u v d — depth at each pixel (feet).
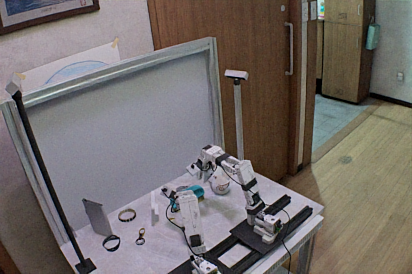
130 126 4.099
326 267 5.850
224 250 3.510
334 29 11.446
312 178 8.402
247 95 6.544
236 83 4.173
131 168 4.309
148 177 4.546
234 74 4.123
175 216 4.148
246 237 3.545
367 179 8.059
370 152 9.148
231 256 3.472
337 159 9.039
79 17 3.715
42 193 3.453
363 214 6.963
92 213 3.792
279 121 7.637
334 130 10.543
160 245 3.718
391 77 11.682
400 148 9.131
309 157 8.931
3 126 3.484
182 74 4.370
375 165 8.550
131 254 3.623
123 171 4.240
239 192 4.455
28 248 4.115
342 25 11.131
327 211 7.231
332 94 12.658
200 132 4.928
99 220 3.798
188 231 2.991
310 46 7.306
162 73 4.159
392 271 5.446
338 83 12.252
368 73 12.084
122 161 4.182
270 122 7.390
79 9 3.629
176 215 4.163
